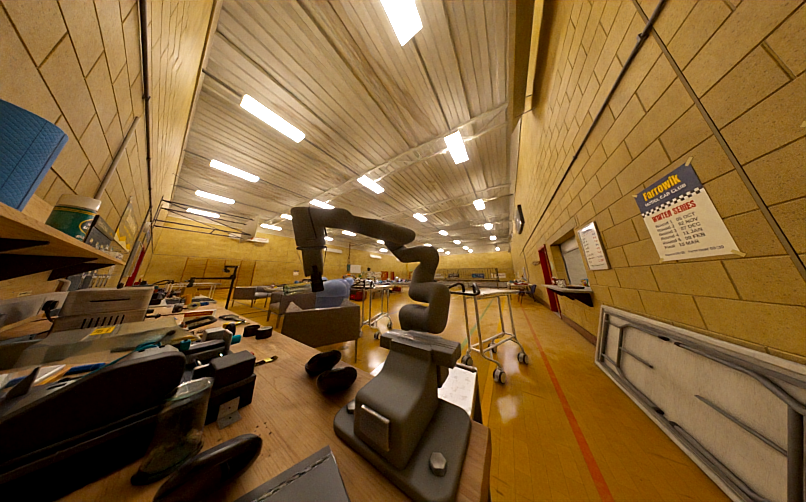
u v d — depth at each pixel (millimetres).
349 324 1672
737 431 657
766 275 606
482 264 25244
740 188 632
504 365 1598
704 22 651
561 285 2438
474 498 156
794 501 503
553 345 2056
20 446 152
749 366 636
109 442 178
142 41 886
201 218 11037
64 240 332
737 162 628
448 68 3825
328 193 9332
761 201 587
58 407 166
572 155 1836
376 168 7031
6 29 374
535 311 4030
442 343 281
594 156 1463
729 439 674
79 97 636
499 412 1047
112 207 1336
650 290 1120
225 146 5931
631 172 1107
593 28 1221
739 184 633
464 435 207
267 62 3713
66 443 163
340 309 1670
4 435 148
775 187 553
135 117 1147
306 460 176
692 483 688
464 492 160
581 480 698
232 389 258
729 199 667
